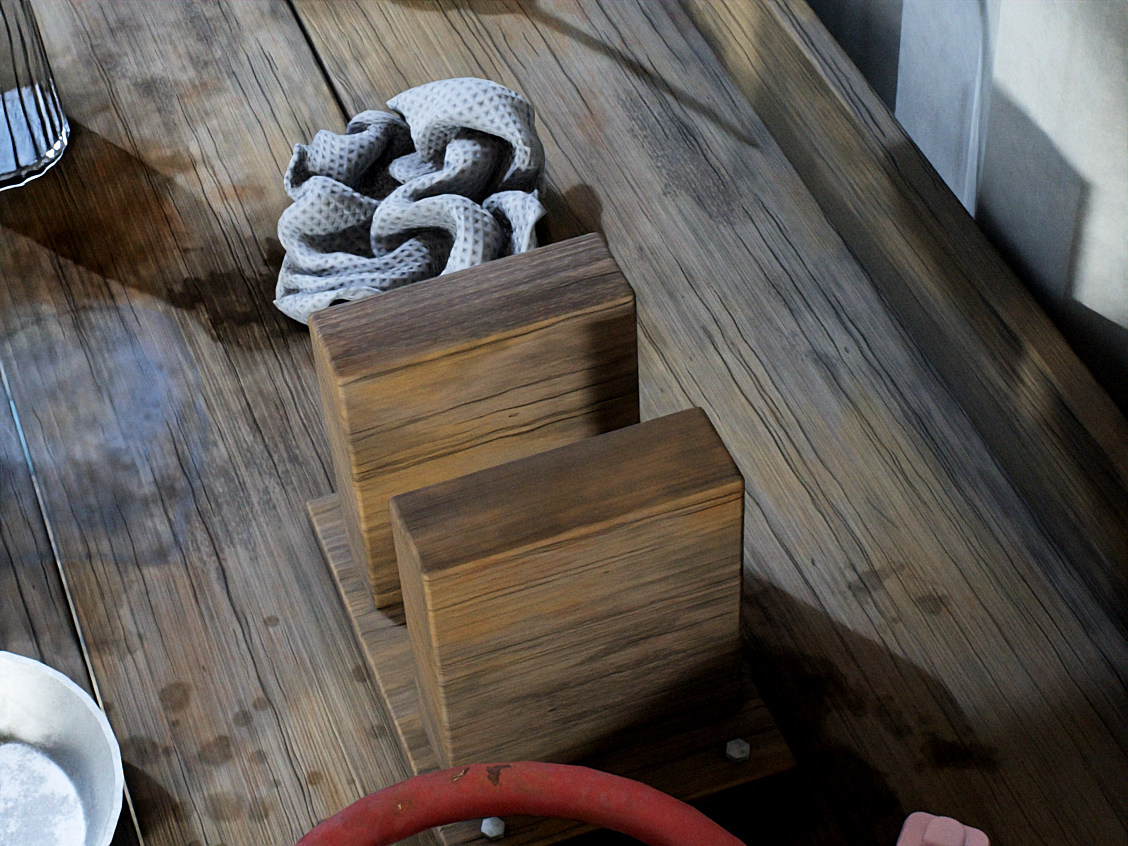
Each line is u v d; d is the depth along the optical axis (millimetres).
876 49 1214
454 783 550
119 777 943
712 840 533
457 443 954
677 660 920
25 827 970
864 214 1132
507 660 885
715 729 955
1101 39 917
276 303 1162
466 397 936
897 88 1219
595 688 916
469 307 928
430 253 1164
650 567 872
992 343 1028
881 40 1207
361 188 1224
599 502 852
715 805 942
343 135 1219
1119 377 1022
